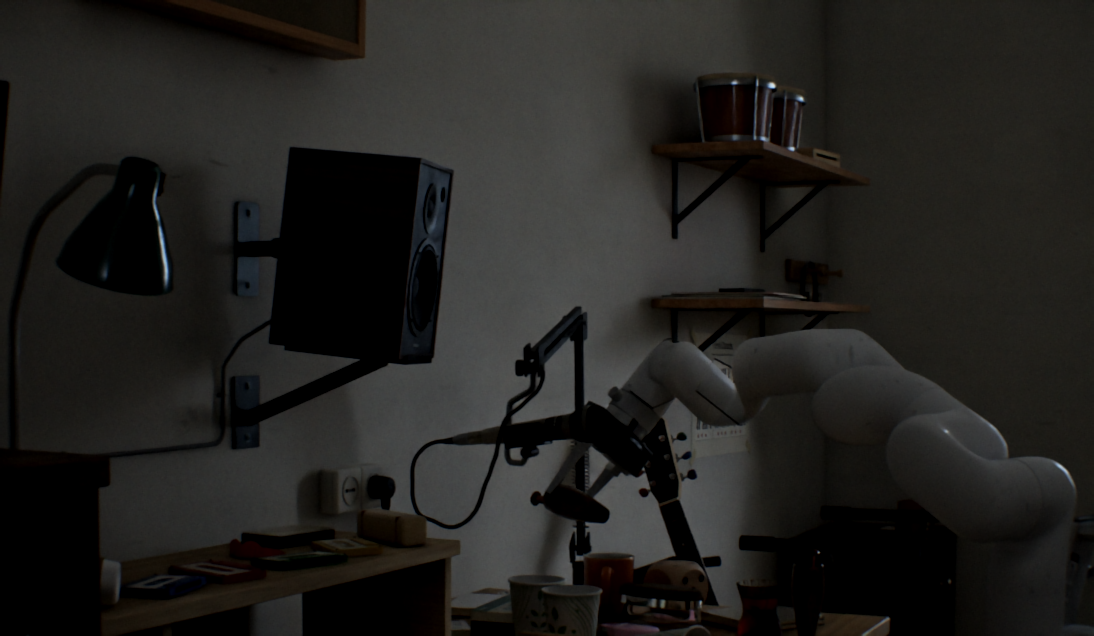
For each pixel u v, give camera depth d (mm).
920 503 1854
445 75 2724
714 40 3932
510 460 2296
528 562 3003
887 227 4746
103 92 1947
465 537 2783
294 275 2093
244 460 2211
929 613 4289
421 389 2650
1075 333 4495
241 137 2207
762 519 4261
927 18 4698
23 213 1822
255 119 2236
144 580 1719
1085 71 4489
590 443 2398
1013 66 4583
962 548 4627
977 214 4627
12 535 1046
